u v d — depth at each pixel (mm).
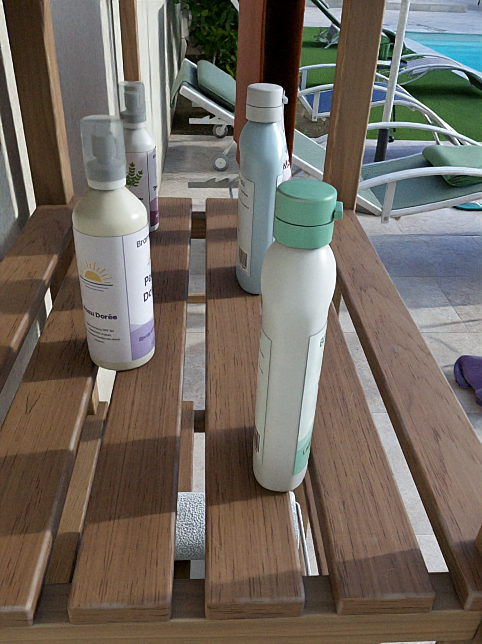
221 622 322
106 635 322
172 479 378
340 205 300
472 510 367
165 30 3505
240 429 420
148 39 2462
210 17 3736
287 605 314
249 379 469
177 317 541
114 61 1544
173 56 4381
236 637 331
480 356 1757
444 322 2072
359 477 386
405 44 7712
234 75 3945
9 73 718
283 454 352
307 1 12767
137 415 428
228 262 639
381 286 608
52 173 735
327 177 767
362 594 317
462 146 2371
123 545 336
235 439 411
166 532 344
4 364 475
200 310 2073
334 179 761
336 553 337
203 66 2047
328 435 418
